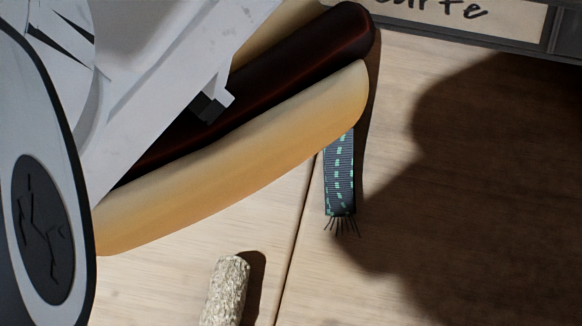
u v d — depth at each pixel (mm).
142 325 839
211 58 539
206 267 857
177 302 846
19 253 323
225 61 550
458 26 641
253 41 616
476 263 859
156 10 484
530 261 860
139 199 581
